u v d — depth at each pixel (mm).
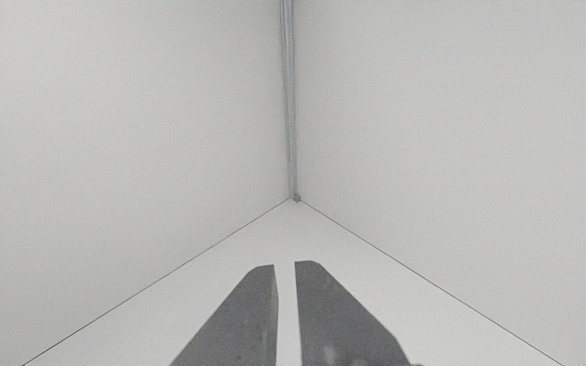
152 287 561
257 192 695
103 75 345
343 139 552
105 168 397
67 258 415
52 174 352
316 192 726
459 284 495
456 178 405
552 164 308
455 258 474
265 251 639
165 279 578
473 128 355
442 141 395
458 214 430
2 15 264
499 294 440
